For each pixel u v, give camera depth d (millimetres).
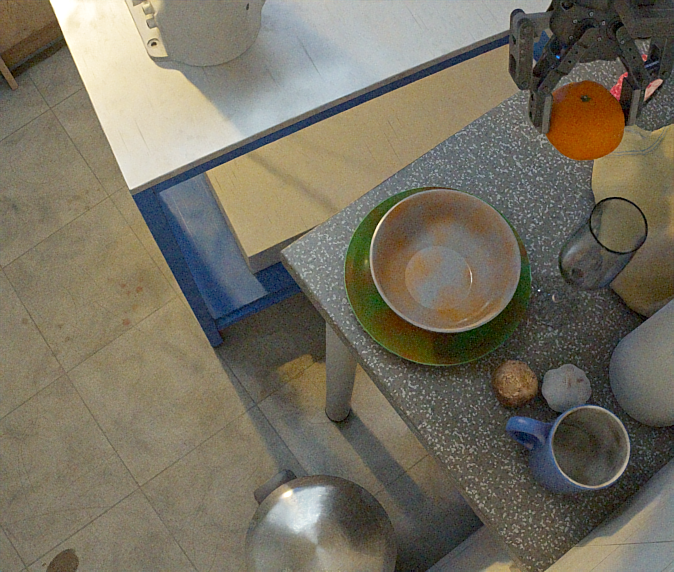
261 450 1705
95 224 1857
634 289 865
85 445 1693
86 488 1664
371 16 1091
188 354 1766
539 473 779
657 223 890
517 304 852
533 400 836
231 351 1772
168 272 1825
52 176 1894
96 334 1773
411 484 1692
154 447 1698
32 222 1854
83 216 1863
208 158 1022
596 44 603
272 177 1633
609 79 966
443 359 829
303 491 1317
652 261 871
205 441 1707
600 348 856
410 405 831
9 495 1651
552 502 803
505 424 827
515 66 629
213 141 1021
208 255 1683
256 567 1278
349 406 1631
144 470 1682
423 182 912
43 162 1905
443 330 781
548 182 917
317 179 1635
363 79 1057
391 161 1653
